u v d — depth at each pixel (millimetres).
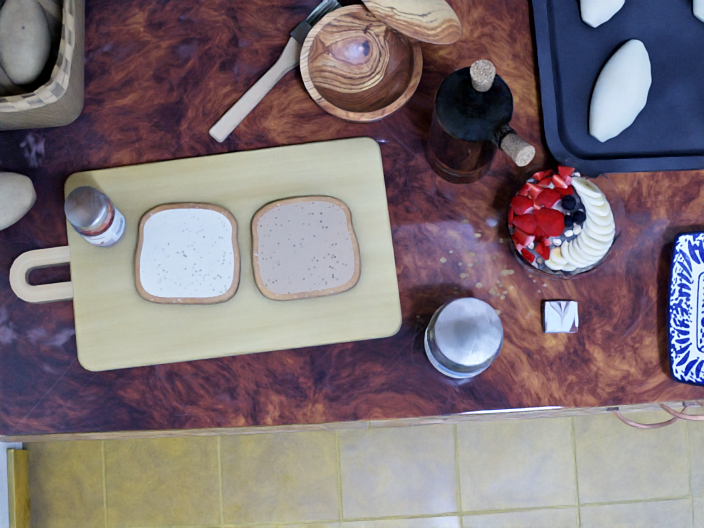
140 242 1218
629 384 1215
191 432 1859
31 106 1144
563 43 1272
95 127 1263
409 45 1229
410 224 1243
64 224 1246
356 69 1261
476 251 1238
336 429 1981
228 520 2078
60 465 2095
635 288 1231
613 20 1276
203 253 1214
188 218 1221
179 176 1238
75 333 1228
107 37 1279
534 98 1264
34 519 2080
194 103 1266
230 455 2097
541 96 1241
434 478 2088
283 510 2081
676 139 1254
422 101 1264
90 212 1132
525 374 1218
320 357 1222
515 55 1272
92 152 1258
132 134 1261
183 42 1277
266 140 1259
